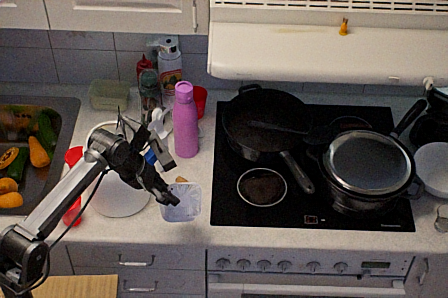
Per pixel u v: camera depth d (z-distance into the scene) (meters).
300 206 1.852
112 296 1.659
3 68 2.133
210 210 1.839
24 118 2.142
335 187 1.746
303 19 1.530
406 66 1.489
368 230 1.804
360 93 2.183
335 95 2.180
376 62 1.493
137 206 1.808
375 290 1.901
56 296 1.654
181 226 1.799
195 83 2.166
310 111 2.118
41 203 1.289
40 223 1.263
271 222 1.811
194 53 2.074
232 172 1.931
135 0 1.540
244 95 2.069
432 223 1.831
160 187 1.530
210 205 1.851
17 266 1.311
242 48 1.501
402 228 1.810
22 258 1.234
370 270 1.901
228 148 1.996
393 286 1.918
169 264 1.898
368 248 1.771
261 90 2.080
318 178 1.925
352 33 1.530
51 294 1.657
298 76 1.485
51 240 1.766
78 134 2.024
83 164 1.339
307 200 1.868
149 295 2.032
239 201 1.858
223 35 1.514
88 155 1.342
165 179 1.911
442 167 1.950
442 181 1.923
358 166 1.826
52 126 2.159
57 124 2.135
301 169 1.833
